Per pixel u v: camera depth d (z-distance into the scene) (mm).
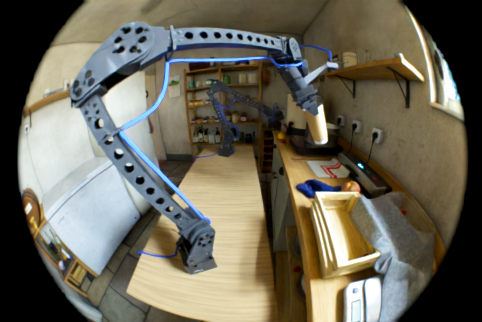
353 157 640
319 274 219
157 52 133
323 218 301
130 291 181
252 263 349
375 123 587
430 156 180
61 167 571
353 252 236
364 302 89
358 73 522
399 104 351
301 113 1099
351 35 537
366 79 575
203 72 1951
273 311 197
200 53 1903
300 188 527
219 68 1757
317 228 325
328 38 886
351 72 554
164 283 253
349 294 130
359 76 573
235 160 1027
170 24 1079
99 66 73
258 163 2338
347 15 433
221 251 391
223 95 2211
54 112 369
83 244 442
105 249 681
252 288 271
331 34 801
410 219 219
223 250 395
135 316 290
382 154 539
